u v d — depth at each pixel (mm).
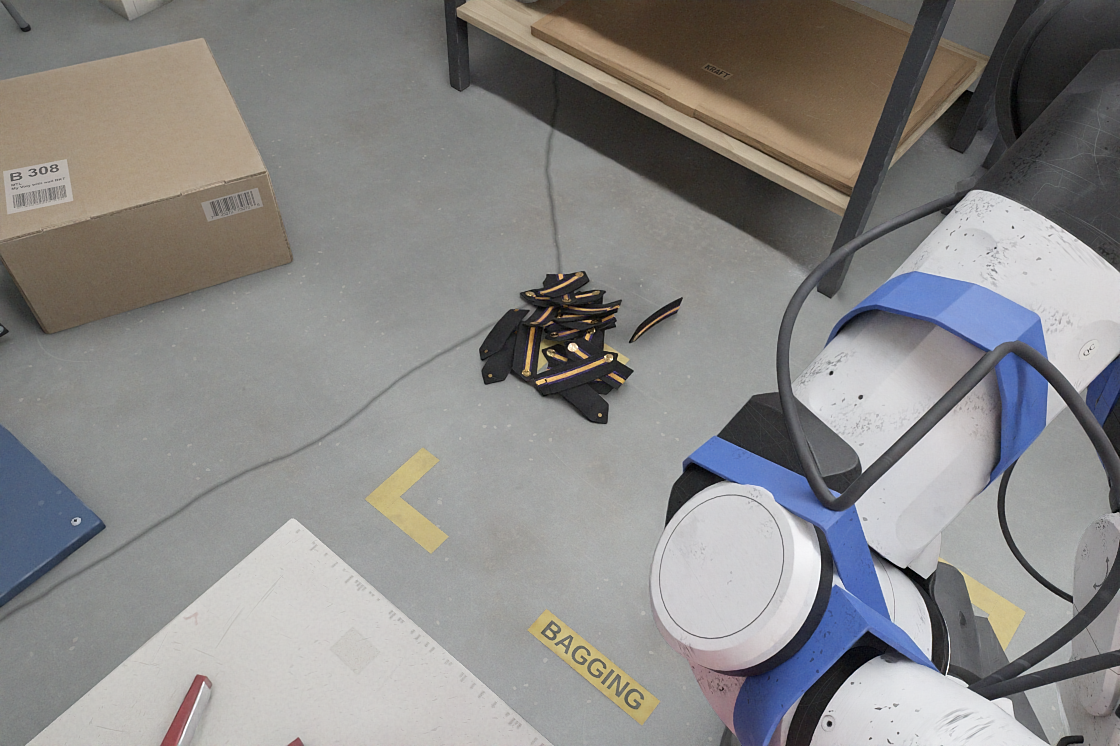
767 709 358
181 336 1951
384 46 2612
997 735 322
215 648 607
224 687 592
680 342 1983
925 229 2221
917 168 2358
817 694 358
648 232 2187
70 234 1795
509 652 1557
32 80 2039
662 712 1504
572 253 2137
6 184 1835
